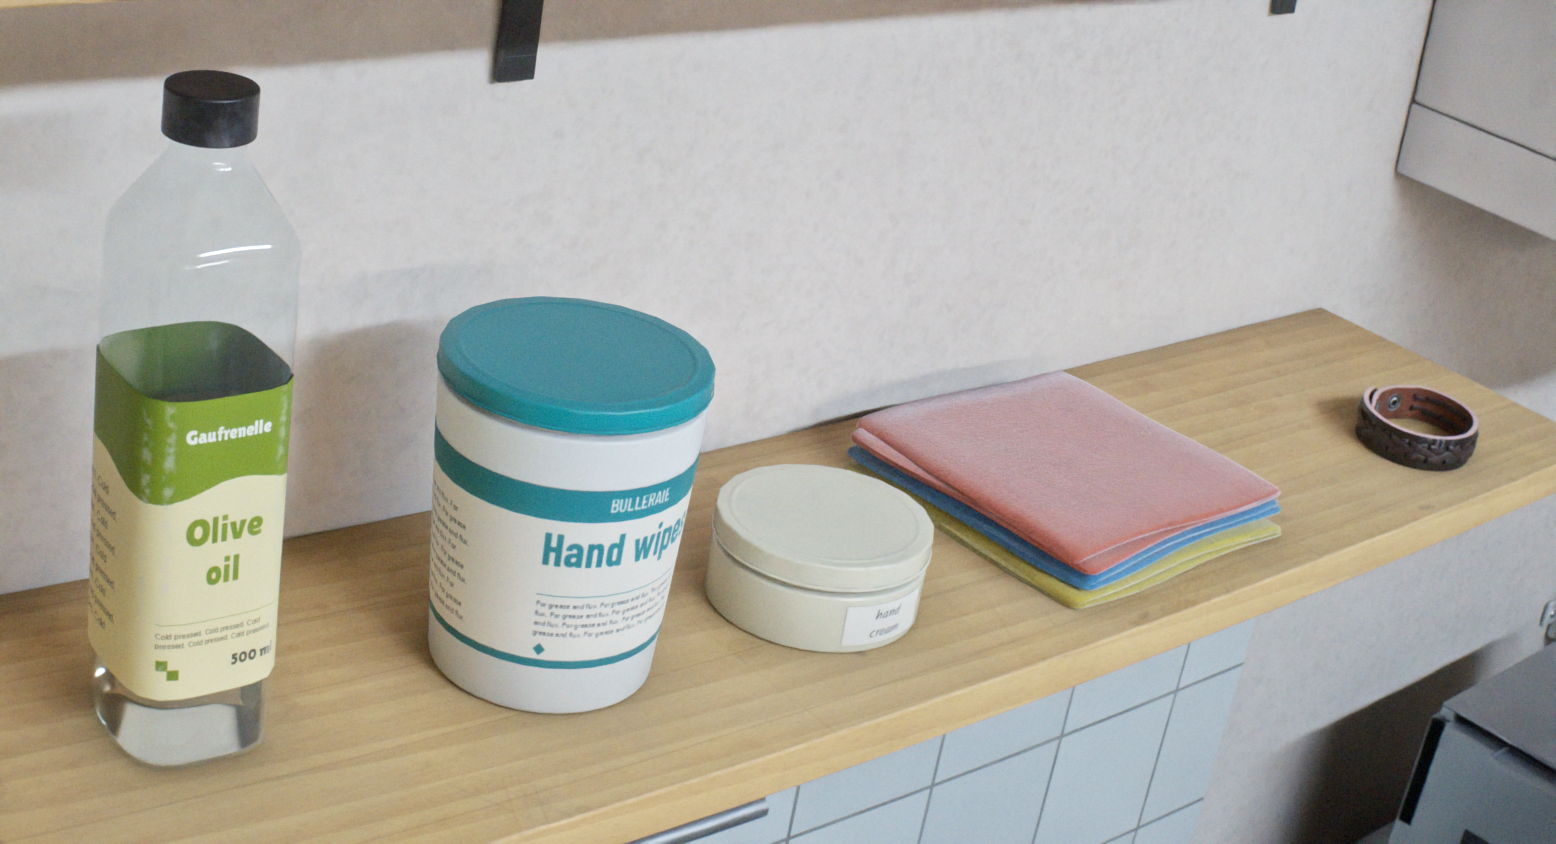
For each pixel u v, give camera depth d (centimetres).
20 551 84.4
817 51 100.9
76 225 81.4
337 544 91.9
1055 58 110.9
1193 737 140.7
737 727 82.6
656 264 99.3
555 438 77.4
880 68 103.7
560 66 92.5
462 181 91.4
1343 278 134.3
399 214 90.1
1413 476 111.0
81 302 82.6
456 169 91.1
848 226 105.9
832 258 105.9
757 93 99.6
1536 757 132.5
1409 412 118.1
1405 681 159.7
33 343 81.9
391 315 91.5
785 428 107.9
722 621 90.0
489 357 80.2
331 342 90.1
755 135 100.3
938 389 113.9
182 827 72.0
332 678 82.2
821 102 102.1
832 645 88.4
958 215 110.3
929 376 113.1
